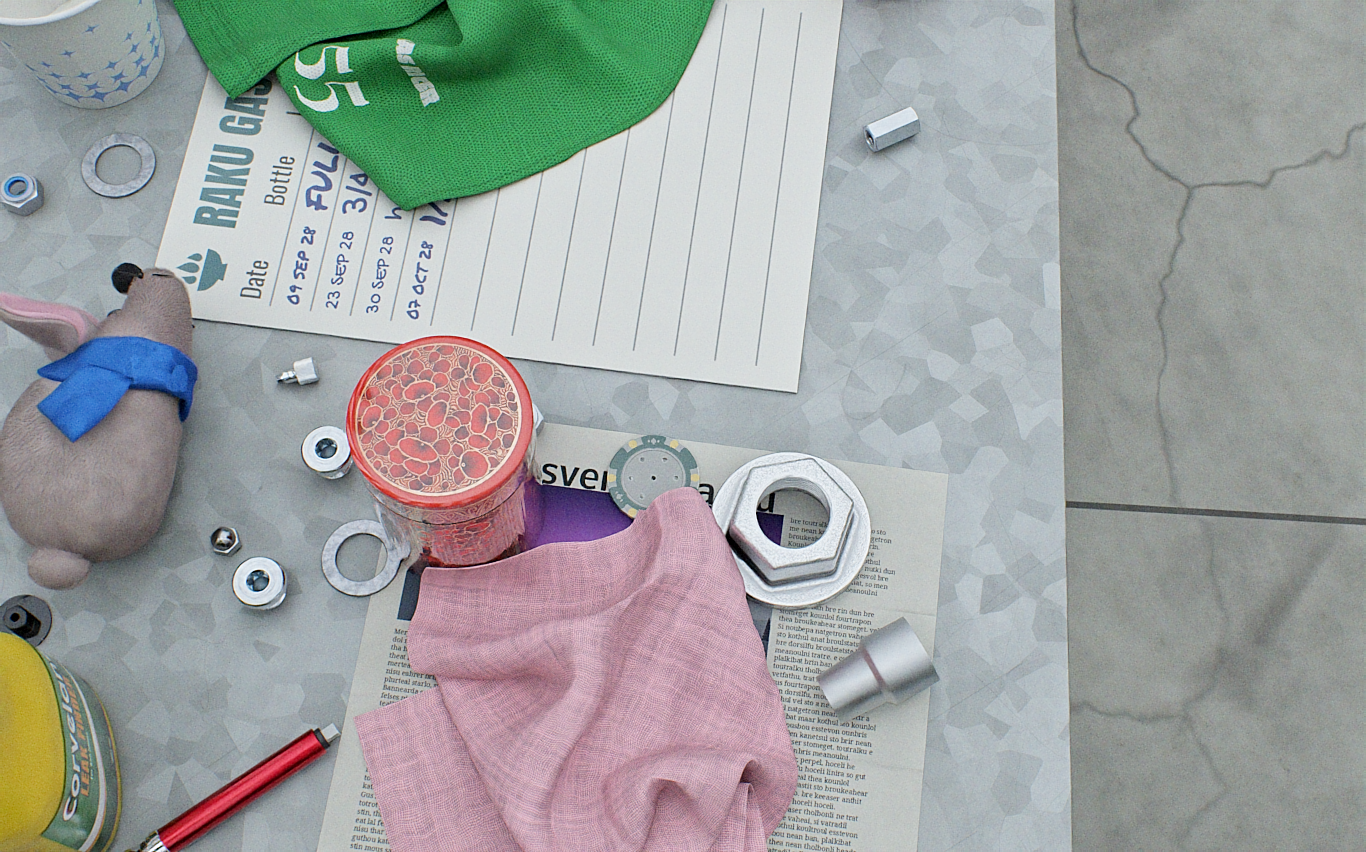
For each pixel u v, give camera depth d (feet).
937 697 2.353
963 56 2.738
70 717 2.121
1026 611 2.400
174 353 2.335
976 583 2.414
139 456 2.270
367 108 2.654
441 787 2.292
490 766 2.220
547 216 2.613
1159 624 5.507
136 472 2.266
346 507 2.442
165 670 2.351
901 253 2.606
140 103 2.684
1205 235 6.033
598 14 2.740
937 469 2.477
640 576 2.324
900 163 2.664
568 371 2.525
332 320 2.543
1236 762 5.346
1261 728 5.386
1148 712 5.400
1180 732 5.378
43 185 2.628
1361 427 5.770
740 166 2.650
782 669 2.363
